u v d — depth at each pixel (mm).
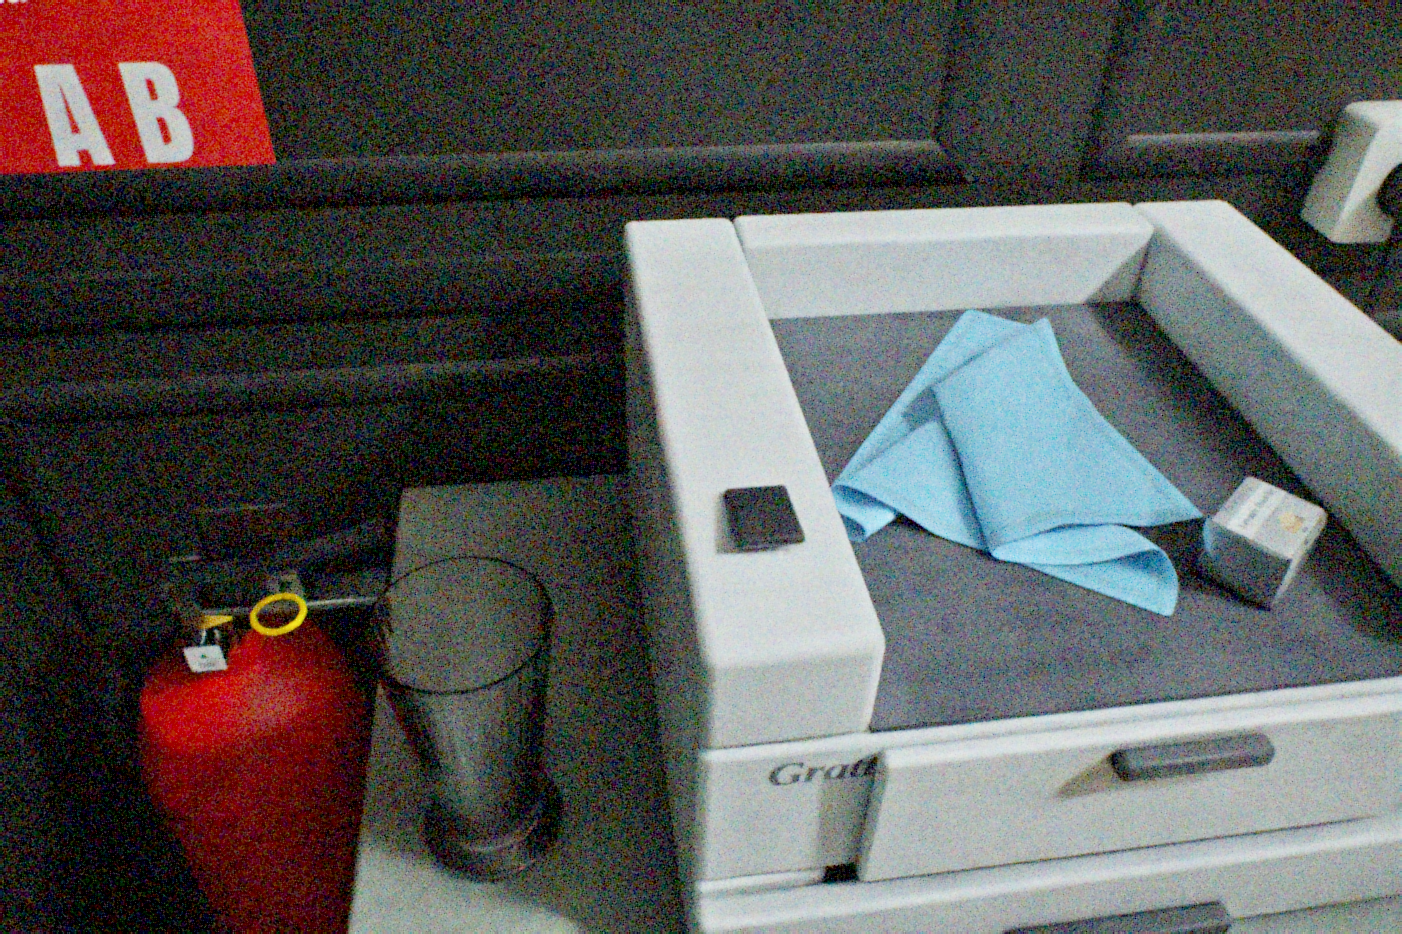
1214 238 577
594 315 661
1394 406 452
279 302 618
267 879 699
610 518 683
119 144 554
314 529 735
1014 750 370
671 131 594
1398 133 621
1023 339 558
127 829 881
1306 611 419
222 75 540
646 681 578
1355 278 728
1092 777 387
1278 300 523
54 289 593
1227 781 403
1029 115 619
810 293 581
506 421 701
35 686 749
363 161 578
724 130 598
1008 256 585
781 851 406
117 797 867
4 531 698
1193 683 388
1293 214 688
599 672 582
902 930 427
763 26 565
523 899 477
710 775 369
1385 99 645
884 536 448
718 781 372
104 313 606
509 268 626
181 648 674
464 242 618
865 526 441
